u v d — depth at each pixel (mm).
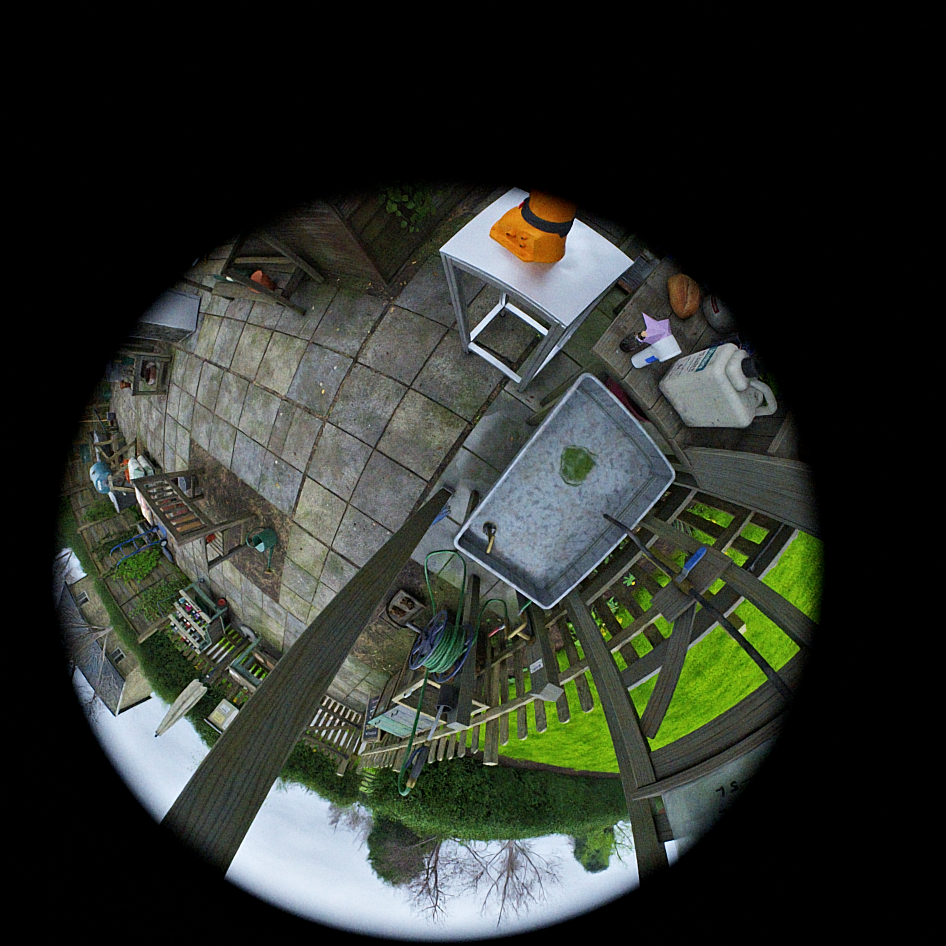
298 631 2652
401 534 654
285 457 1559
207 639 2528
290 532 1908
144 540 2599
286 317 974
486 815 2896
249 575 2370
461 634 1015
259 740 153
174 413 1449
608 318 720
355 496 1625
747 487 260
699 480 446
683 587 377
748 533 991
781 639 1195
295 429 1435
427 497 1534
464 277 774
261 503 1821
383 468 1491
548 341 487
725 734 151
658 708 316
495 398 1157
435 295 866
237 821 79
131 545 2340
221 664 2447
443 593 1879
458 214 481
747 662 1532
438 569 1783
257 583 2400
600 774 4369
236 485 1780
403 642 2287
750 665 1547
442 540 1663
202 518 1380
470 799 2980
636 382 385
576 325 591
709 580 328
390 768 3040
